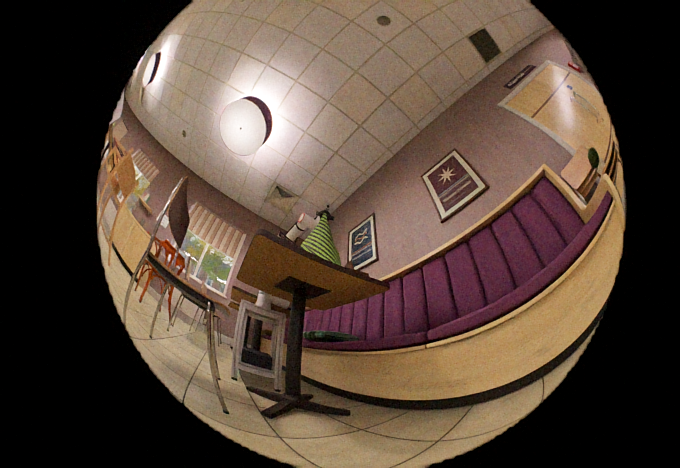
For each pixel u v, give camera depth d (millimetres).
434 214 1593
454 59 1592
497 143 1254
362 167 2947
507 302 356
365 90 2071
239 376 476
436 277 1107
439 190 1660
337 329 1533
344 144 2654
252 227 3402
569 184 436
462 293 864
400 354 569
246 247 3040
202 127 2053
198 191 2649
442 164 1786
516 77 1101
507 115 1206
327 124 2415
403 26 1328
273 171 2920
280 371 604
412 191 2017
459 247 1094
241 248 2939
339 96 2123
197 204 2546
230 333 1747
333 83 1983
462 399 243
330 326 1625
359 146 2684
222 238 2725
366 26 1363
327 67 1805
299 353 574
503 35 913
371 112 2304
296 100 2109
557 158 631
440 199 1598
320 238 862
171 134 1865
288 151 2679
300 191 3257
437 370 401
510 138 1126
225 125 1808
